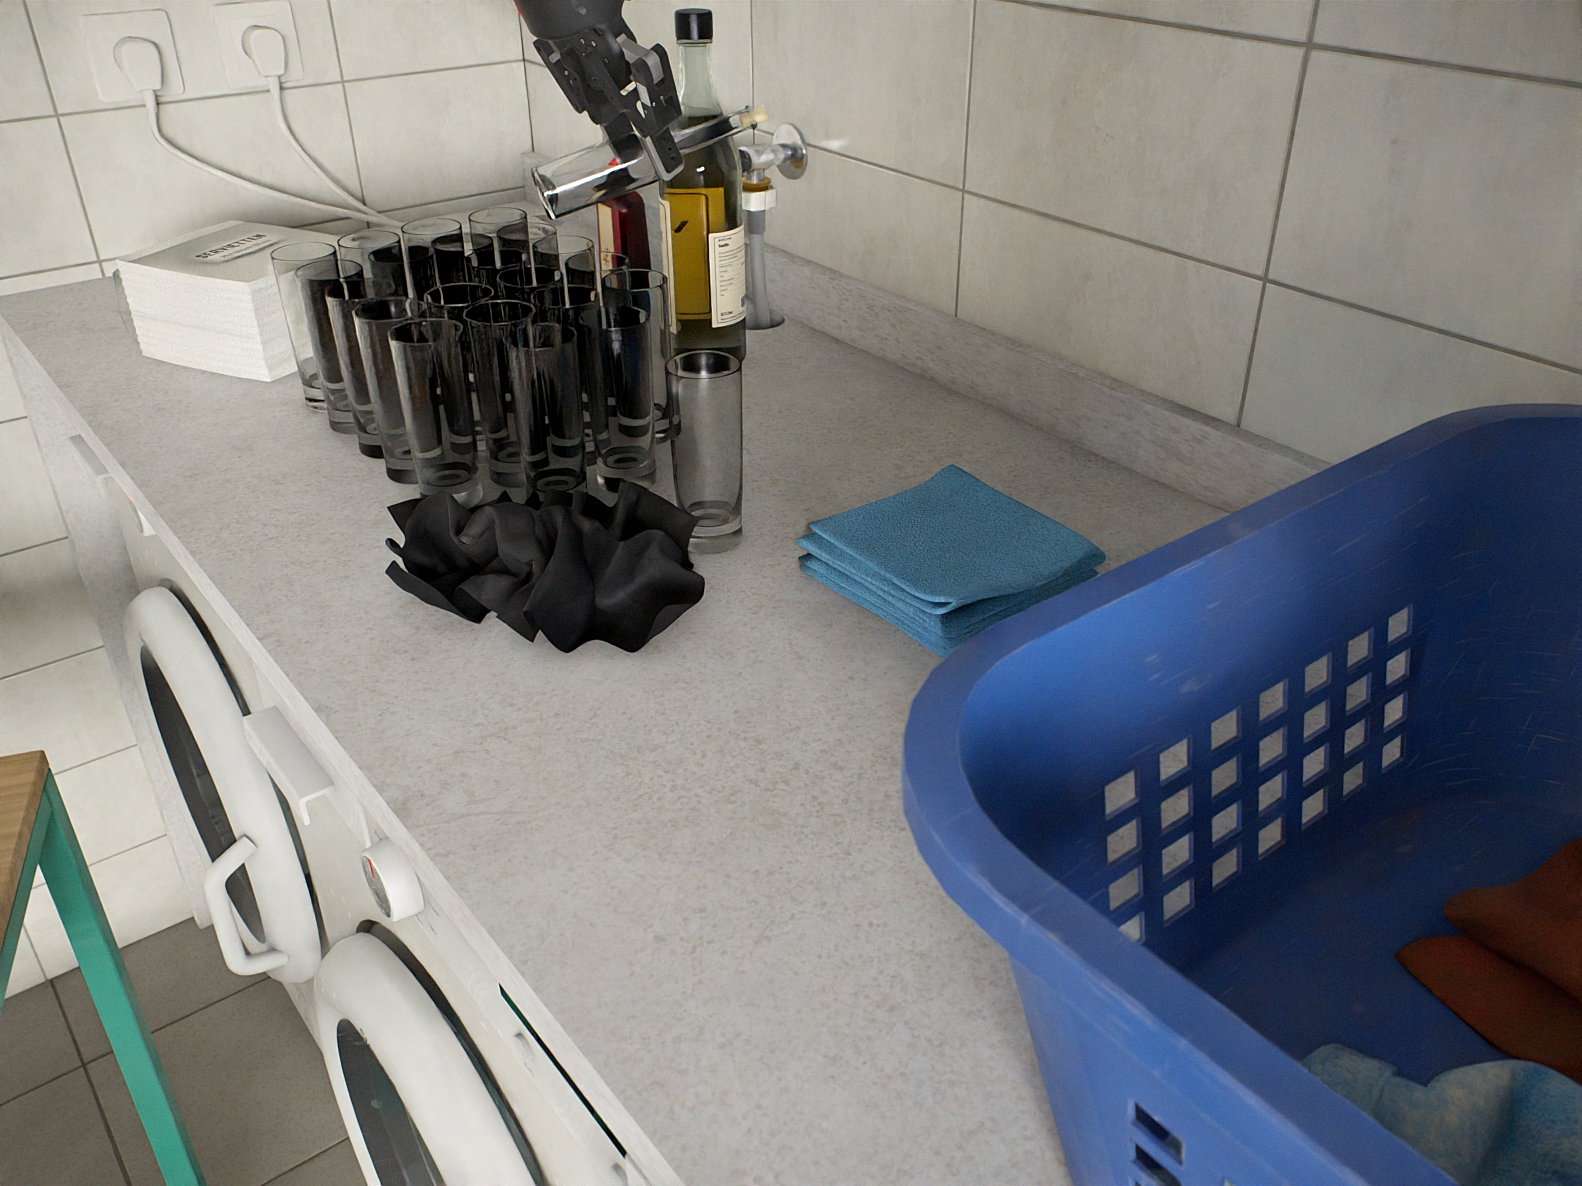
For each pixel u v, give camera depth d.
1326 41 0.840
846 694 0.797
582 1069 0.580
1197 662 0.551
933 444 1.099
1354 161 0.850
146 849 1.789
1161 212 0.979
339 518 0.989
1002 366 1.135
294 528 0.975
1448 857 0.671
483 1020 0.826
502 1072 0.831
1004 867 0.384
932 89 1.122
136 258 1.221
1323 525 0.585
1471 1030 0.579
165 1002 1.746
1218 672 0.562
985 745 0.467
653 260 1.521
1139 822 0.553
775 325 1.380
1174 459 1.019
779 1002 0.596
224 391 1.194
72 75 1.375
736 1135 0.538
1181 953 0.597
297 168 1.548
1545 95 0.750
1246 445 0.962
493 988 0.764
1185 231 0.968
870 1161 0.528
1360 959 0.613
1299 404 0.940
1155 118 0.958
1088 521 0.984
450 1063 0.859
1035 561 0.873
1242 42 0.885
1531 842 0.681
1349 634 0.621
